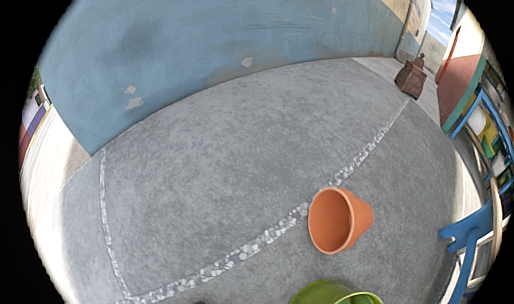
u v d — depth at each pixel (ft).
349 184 1.972
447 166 2.266
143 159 2.030
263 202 1.801
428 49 12.935
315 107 2.897
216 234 1.545
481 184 1.835
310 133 2.476
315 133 2.483
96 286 0.632
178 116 2.610
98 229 1.224
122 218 1.446
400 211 1.708
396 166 2.184
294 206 1.786
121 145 2.166
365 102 3.244
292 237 1.573
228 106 2.784
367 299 0.771
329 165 2.139
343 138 2.463
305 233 1.601
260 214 1.715
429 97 4.980
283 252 1.474
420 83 3.549
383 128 2.751
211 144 2.256
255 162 2.113
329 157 2.220
